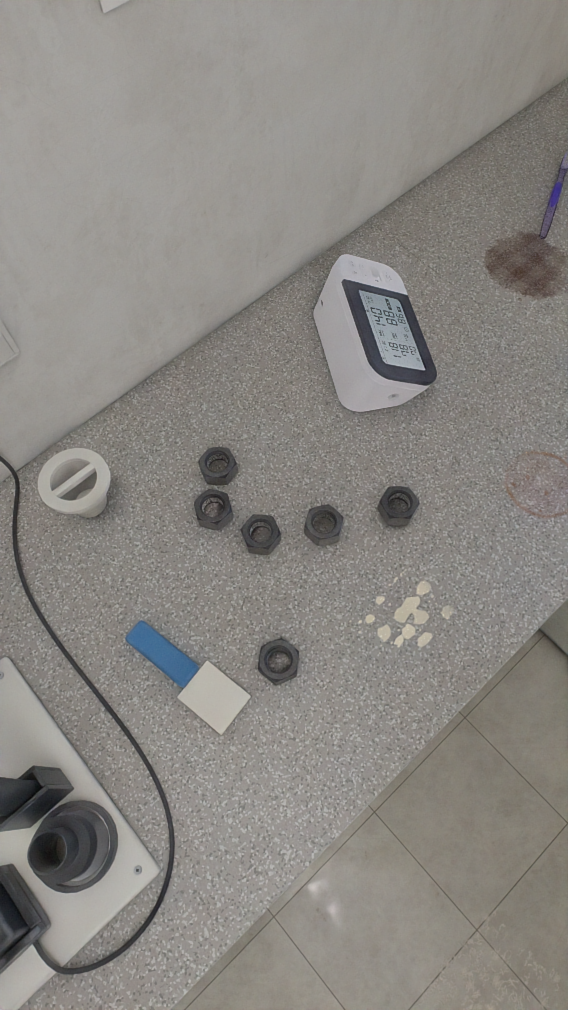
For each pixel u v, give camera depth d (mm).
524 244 912
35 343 669
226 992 1315
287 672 659
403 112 824
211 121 627
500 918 1356
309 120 718
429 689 672
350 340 771
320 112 721
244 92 630
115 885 596
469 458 779
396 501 758
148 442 797
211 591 719
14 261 585
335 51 674
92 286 669
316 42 649
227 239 762
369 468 776
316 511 730
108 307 705
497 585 715
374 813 1440
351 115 760
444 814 1437
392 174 904
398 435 793
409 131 861
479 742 1495
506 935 1344
